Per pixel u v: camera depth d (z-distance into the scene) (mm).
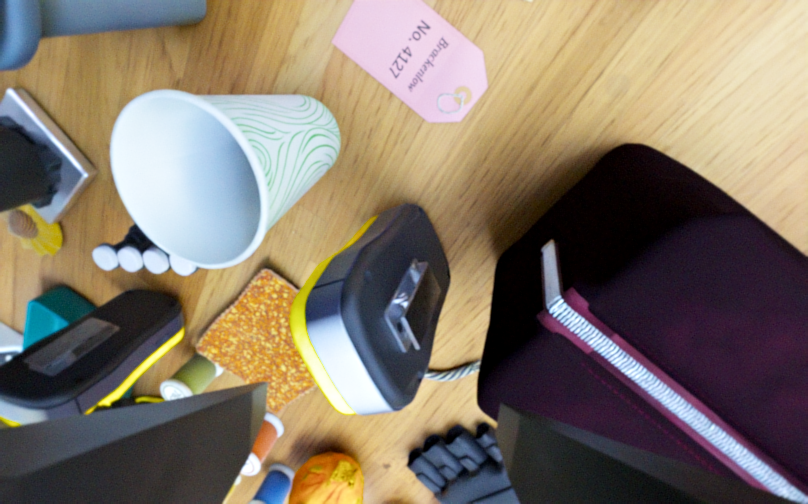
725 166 217
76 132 332
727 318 126
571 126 230
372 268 186
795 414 133
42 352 288
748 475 153
